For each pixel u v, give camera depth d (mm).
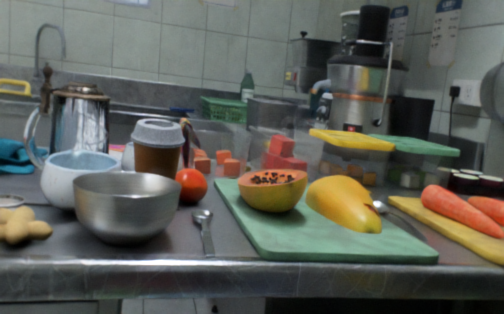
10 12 2575
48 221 651
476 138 1535
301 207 823
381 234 725
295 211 793
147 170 696
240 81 2926
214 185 946
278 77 2981
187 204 806
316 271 606
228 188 898
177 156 712
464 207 841
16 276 519
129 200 551
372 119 1482
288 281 598
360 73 1445
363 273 623
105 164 747
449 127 1584
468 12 1614
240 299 1700
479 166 1496
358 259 630
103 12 2683
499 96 1324
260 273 588
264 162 1163
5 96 2087
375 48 1508
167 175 707
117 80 2727
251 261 590
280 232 673
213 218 745
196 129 2274
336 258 621
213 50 2858
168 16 2768
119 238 572
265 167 1158
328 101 1895
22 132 2117
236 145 1944
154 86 2780
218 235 670
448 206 867
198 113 2740
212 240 647
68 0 2632
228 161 1060
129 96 2755
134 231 566
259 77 2951
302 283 604
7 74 2590
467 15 1618
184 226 691
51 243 577
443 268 657
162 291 560
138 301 2414
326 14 2851
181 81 2839
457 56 1652
